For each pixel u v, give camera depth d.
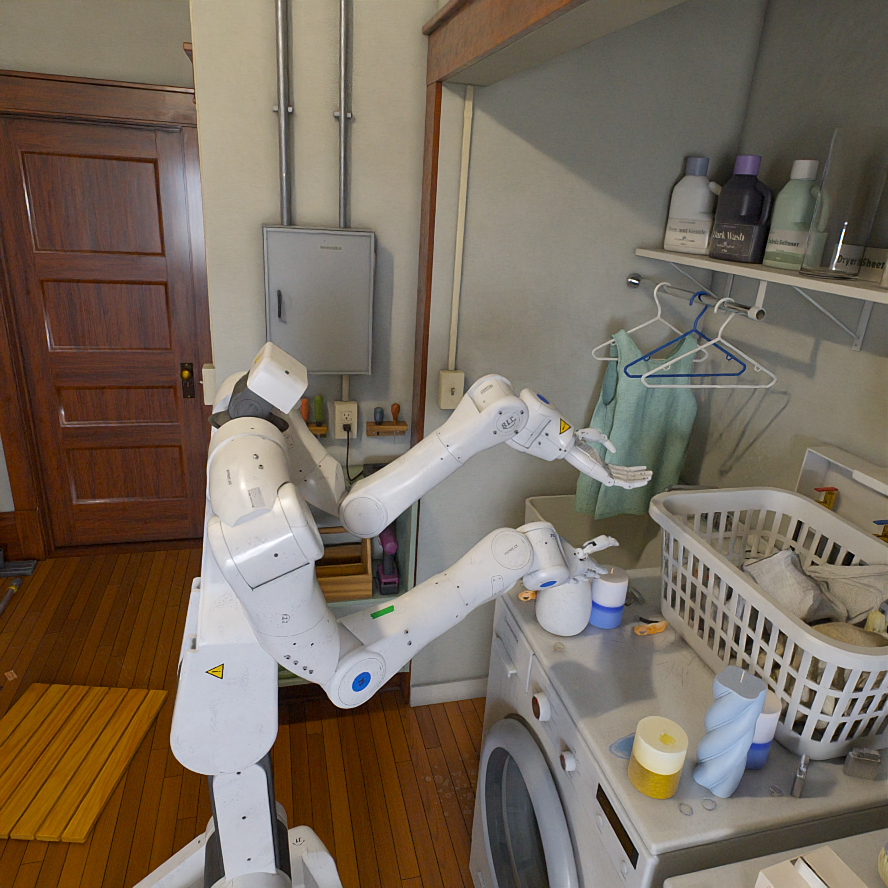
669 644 1.353
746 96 1.981
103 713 2.320
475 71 1.576
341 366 1.978
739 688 0.959
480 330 2.036
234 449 0.775
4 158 2.728
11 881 1.790
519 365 2.111
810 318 1.782
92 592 3.038
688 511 1.438
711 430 2.200
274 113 1.783
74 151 2.780
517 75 1.799
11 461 3.053
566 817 1.230
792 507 1.461
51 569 3.191
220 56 1.706
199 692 0.951
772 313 1.916
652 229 2.058
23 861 1.844
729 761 0.983
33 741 2.188
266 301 1.851
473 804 2.107
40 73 2.551
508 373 2.111
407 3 1.768
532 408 1.136
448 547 2.291
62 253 2.904
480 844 1.748
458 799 2.121
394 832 1.998
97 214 2.894
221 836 1.102
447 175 1.847
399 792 2.132
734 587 1.123
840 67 1.665
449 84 1.765
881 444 1.587
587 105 1.874
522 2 1.154
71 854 1.871
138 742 2.214
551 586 1.087
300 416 1.165
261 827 1.120
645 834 0.943
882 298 1.239
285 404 0.870
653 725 1.016
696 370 2.267
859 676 0.983
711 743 0.991
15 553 3.209
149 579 3.163
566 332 2.111
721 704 0.966
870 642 1.055
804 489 1.738
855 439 1.657
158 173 2.886
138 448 3.302
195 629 1.084
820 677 1.053
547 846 1.182
